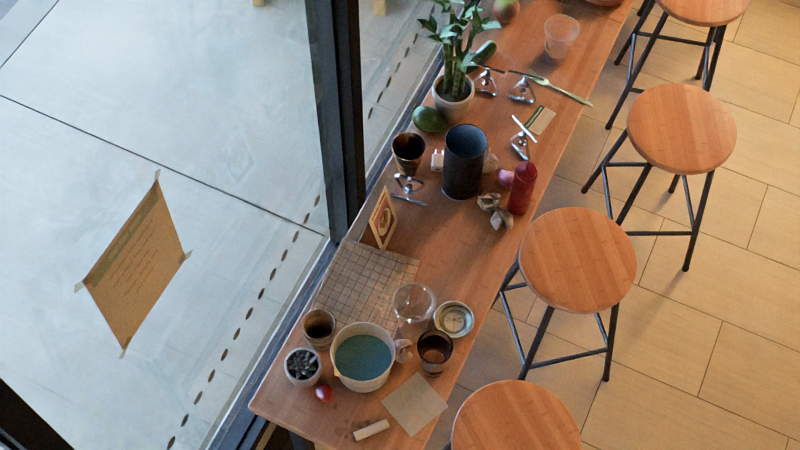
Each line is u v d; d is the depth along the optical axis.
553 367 3.136
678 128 2.824
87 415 3.063
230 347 3.177
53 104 3.681
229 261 3.338
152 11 3.915
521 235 2.337
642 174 2.872
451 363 2.171
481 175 2.344
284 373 2.161
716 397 3.083
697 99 2.875
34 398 3.092
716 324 3.210
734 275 3.302
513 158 2.449
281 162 3.543
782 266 3.318
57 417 3.060
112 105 3.677
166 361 3.153
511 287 3.032
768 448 2.999
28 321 3.227
